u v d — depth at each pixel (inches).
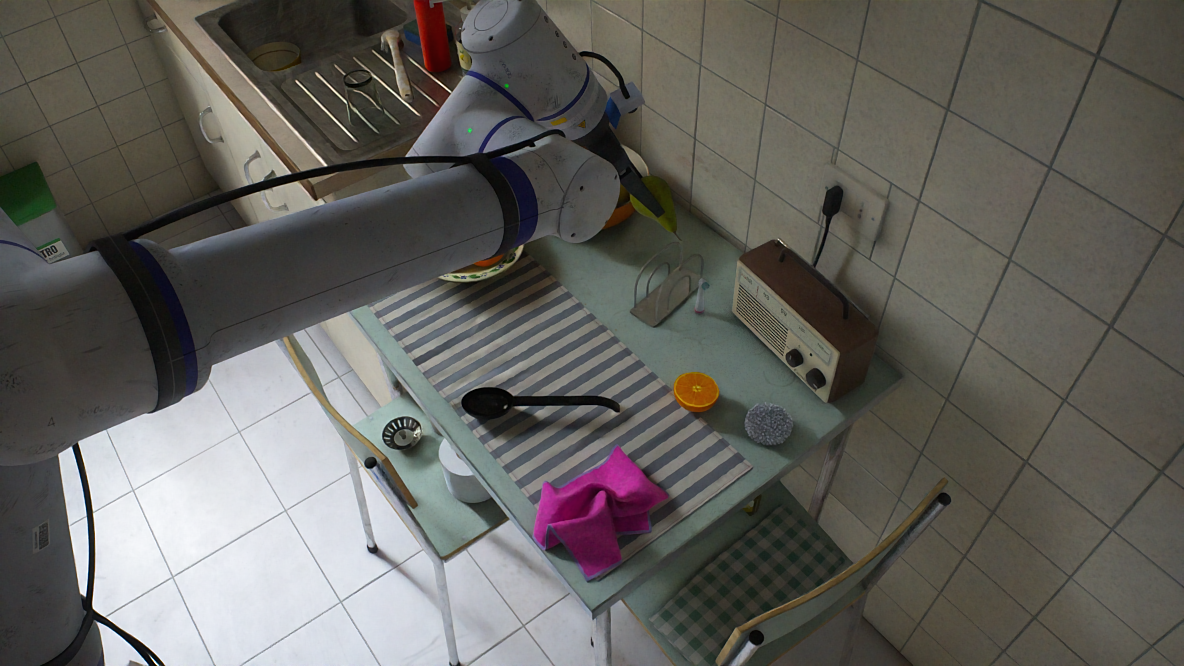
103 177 104.87
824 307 51.16
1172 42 31.75
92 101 98.44
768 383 54.46
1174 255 35.94
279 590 77.06
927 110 43.39
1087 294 40.68
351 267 28.48
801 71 49.32
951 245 46.44
